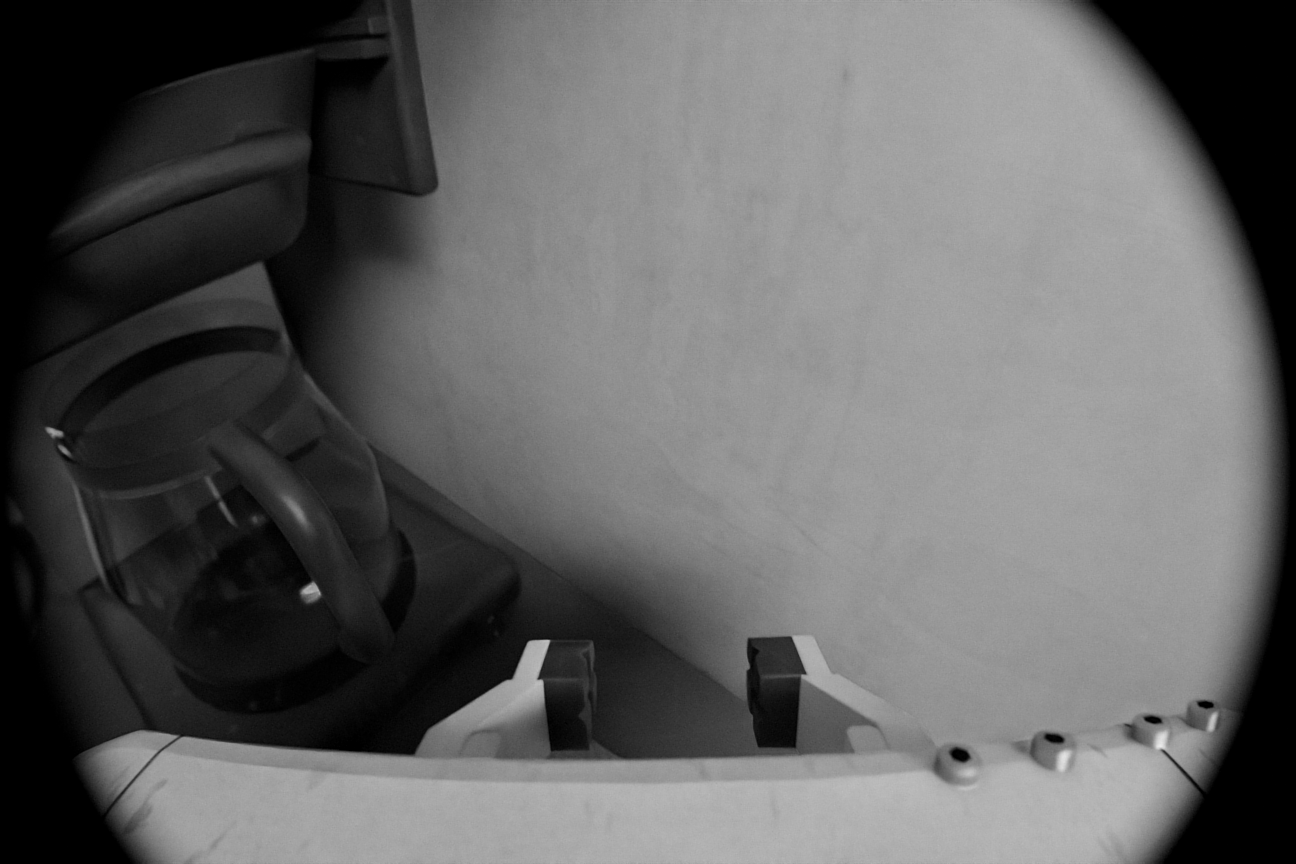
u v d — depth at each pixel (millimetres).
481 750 90
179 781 70
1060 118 116
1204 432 128
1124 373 135
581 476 324
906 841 62
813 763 76
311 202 359
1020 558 181
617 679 306
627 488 301
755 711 116
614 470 300
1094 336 136
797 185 165
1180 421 131
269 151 115
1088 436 149
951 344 162
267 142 115
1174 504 141
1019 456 165
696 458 256
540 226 241
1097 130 112
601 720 288
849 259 168
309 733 237
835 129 150
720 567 287
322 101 188
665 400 249
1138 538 153
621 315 238
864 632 246
